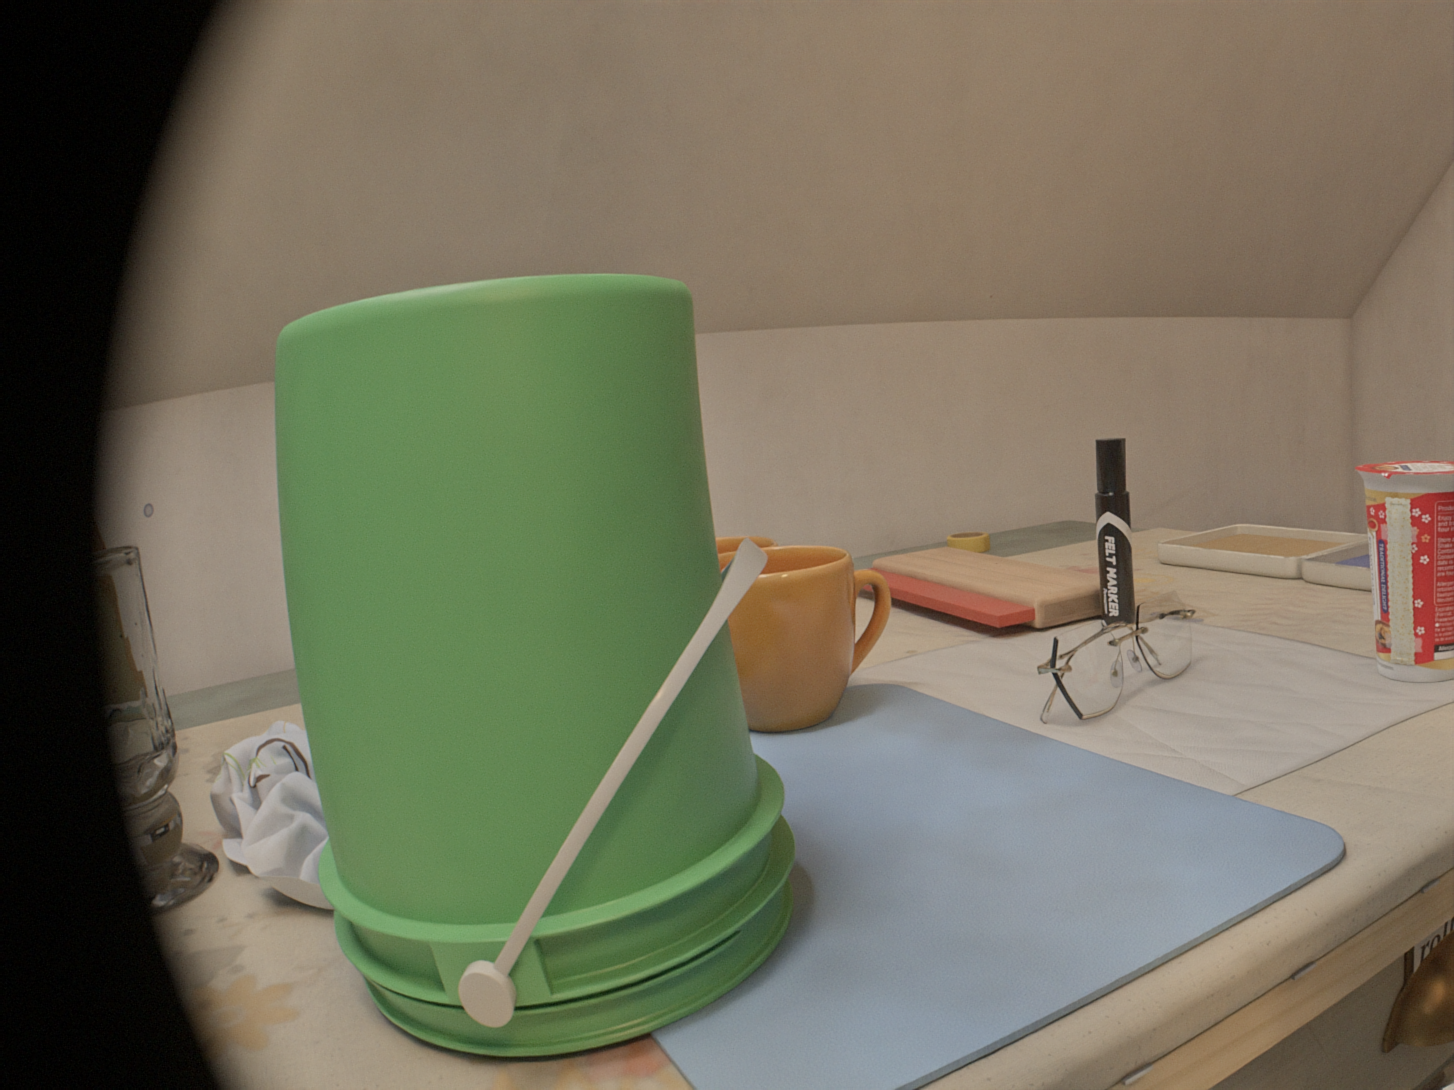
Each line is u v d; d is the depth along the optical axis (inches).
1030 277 45.25
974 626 28.71
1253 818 16.18
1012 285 44.86
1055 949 12.24
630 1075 8.82
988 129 37.71
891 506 42.46
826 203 35.04
